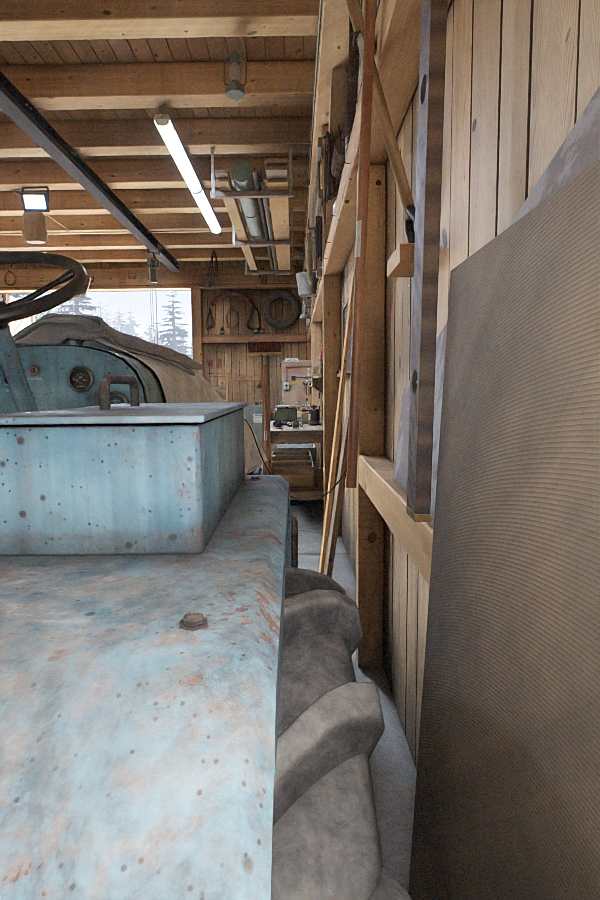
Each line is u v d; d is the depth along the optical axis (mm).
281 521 549
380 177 2152
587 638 351
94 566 392
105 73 4181
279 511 581
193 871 189
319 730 401
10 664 256
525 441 456
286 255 7730
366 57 1198
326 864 356
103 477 410
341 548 4143
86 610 316
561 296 403
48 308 1062
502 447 506
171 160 5924
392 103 1691
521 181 886
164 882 187
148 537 415
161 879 187
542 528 419
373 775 1713
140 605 322
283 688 471
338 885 349
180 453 408
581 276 376
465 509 606
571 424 382
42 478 410
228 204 5562
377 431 2259
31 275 10103
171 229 7731
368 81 1202
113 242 8578
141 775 215
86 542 415
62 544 416
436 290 745
